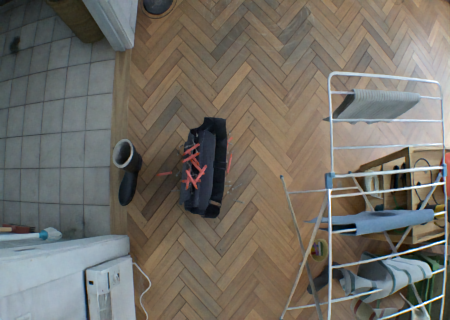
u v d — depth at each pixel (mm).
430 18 1994
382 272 931
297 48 1930
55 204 1790
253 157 1837
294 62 1917
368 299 941
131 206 1797
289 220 1788
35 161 1827
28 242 1339
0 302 554
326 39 1942
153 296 1726
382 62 1926
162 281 1740
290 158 1836
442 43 1965
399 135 1857
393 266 993
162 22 1955
